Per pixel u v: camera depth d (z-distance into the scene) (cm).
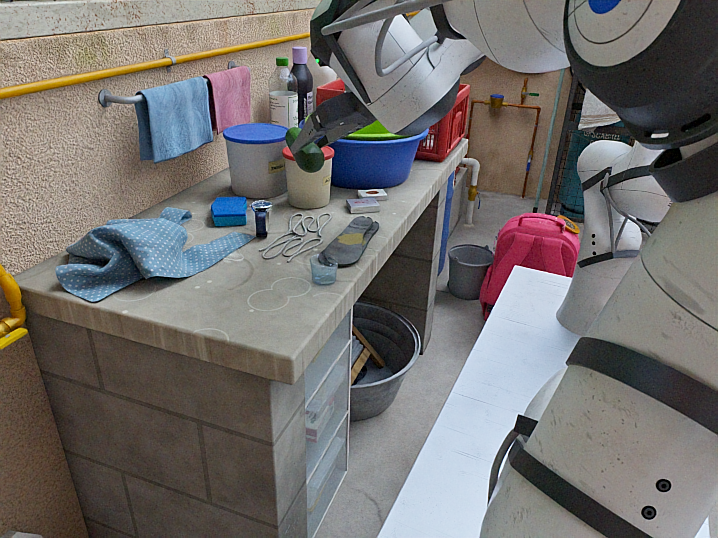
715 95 25.1
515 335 119.3
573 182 322.5
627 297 32.3
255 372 81.0
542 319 125.2
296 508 106.7
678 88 25.4
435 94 61.8
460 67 63.7
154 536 115.8
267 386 84.3
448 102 63.9
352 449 168.9
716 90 25.0
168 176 128.2
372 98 62.6
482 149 364.8
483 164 368.8
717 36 23.6
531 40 41.6
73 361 99.0
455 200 300.1
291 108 158.0
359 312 206.5
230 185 137.2
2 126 88.4
